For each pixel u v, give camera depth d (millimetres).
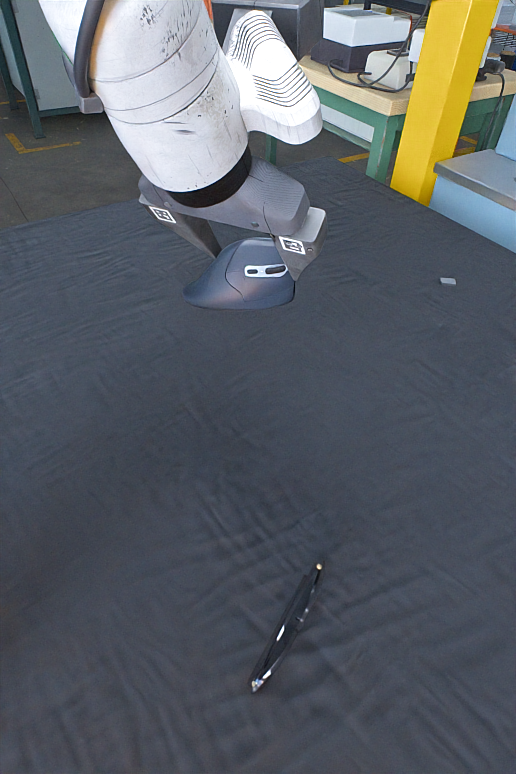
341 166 1399
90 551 557
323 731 444
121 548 561
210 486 624
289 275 446
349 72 1541
